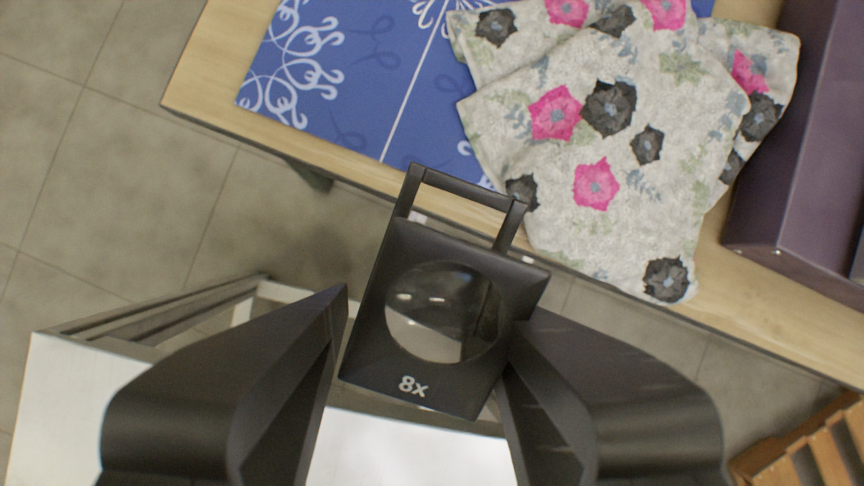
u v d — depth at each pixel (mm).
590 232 401
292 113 415
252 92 412
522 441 107
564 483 99
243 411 73
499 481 413
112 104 1239
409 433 407
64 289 1215
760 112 411
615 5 426
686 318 449
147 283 1238
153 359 400
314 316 113
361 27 423
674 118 406
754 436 1395
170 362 83
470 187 143
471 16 419
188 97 410
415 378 117
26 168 1211
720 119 405
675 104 402
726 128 407
